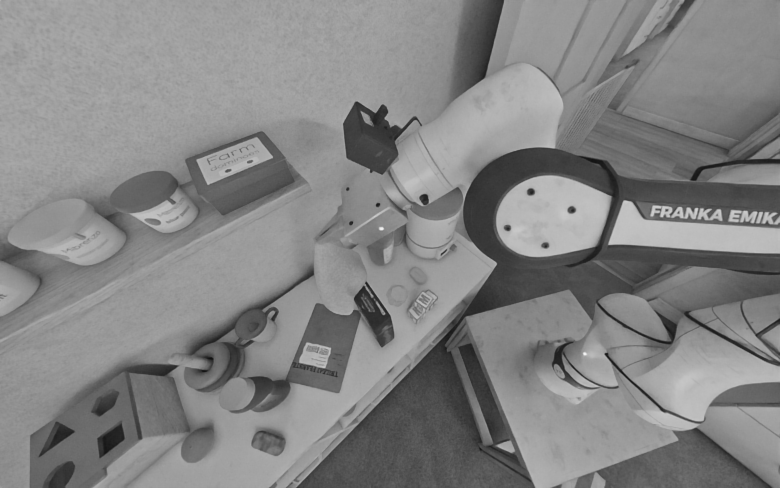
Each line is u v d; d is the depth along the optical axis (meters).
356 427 1.123
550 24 0.565
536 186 0.163
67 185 0.319
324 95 0.470
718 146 2.302
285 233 0.624
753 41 1.893
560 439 0.667
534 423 0.690
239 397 0.438
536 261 0.182
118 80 0.293
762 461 0.893
